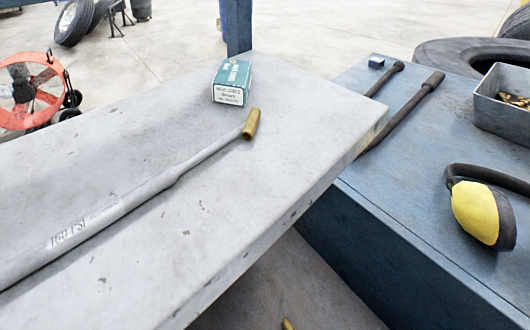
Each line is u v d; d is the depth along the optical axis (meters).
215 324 0.369
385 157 0.504
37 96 1.977
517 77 0.621
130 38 4.282
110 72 3.040
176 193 0.209
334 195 0.462
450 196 0.408
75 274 0.155
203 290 0.146
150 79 2.786
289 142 0.254
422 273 0.339
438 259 0.324
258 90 0.355
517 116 0.479
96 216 0.181
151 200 0.204
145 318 0.132
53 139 0.286
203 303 0.149
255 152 0.246
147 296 0.142
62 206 0.203
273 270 0.432
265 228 0.176
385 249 0.386
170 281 0.149
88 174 0.235
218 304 0.393
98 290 0.146
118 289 0.146
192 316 0.145
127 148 0.265
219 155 0.246
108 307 0.138
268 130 0.274
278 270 0.432
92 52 3.764
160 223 0.185
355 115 0.284
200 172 0.228
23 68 1.849
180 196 0.206
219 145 0.247
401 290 0.370
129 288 0.147
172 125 0.296
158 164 0.241
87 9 3.899
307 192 0.203
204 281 0.148
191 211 0.193
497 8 4.143
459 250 0.330
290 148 0.246
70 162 0.251
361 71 0.854
